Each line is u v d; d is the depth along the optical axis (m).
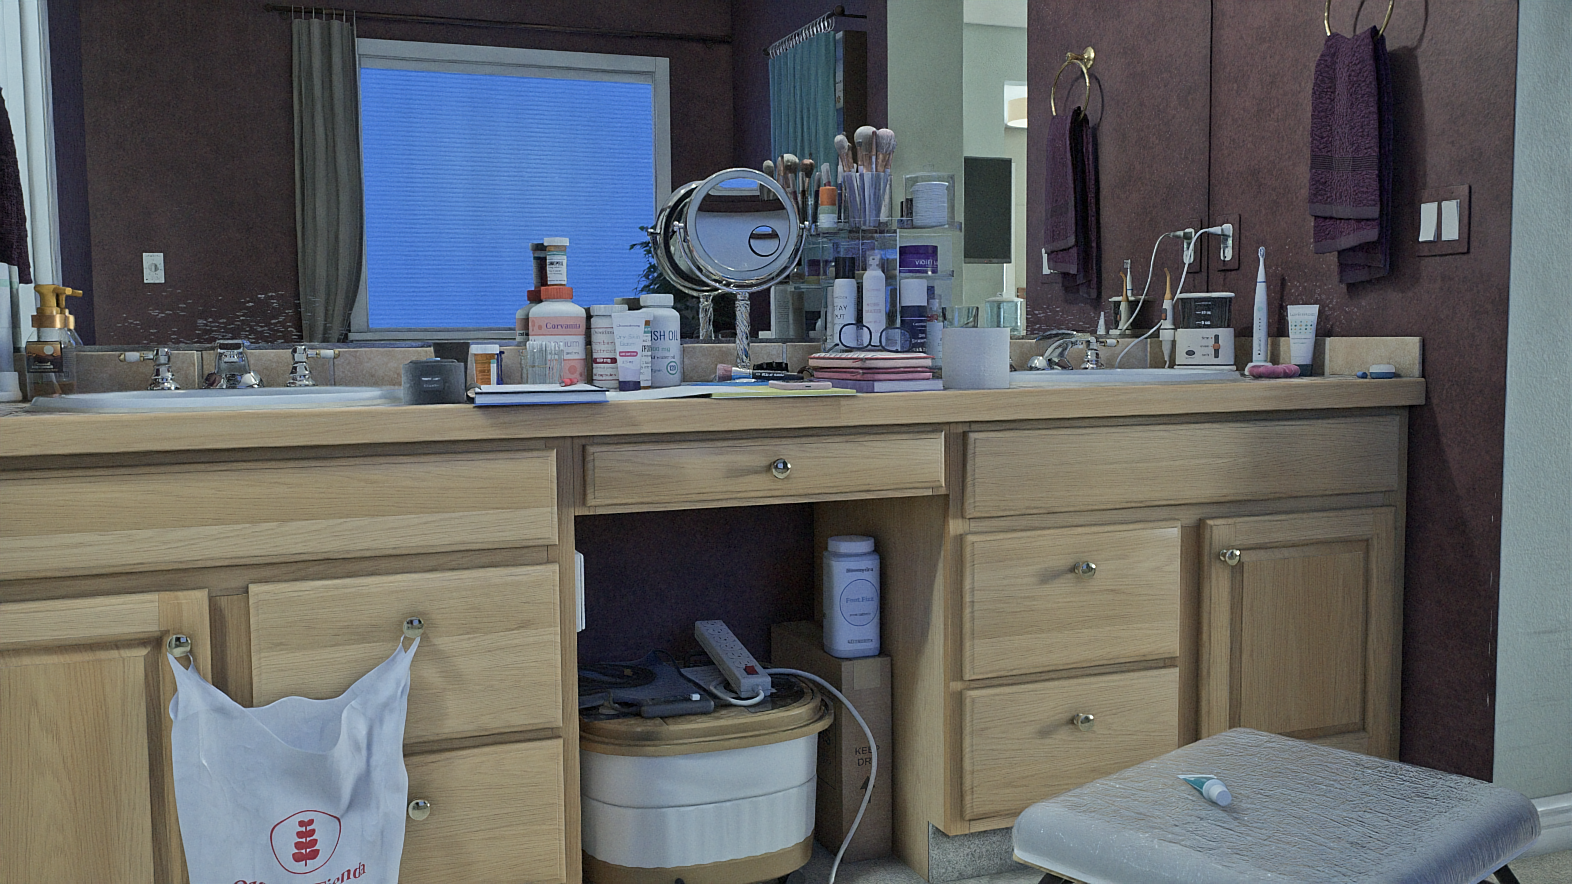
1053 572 2.167
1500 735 2.291
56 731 1.676
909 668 2.268
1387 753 2.446
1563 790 2.353
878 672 2.313
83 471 1.667
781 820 2.124
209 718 1.718
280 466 1.747
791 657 2.500
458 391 1.896
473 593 1.843
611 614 2.515
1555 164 2.242
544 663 1.885
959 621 2.135
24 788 1.668
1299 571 2.344
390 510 1.797
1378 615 2.412
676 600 2.557
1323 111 2.483
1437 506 2.379
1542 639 2.309
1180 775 1.229
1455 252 2.317
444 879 1.857
